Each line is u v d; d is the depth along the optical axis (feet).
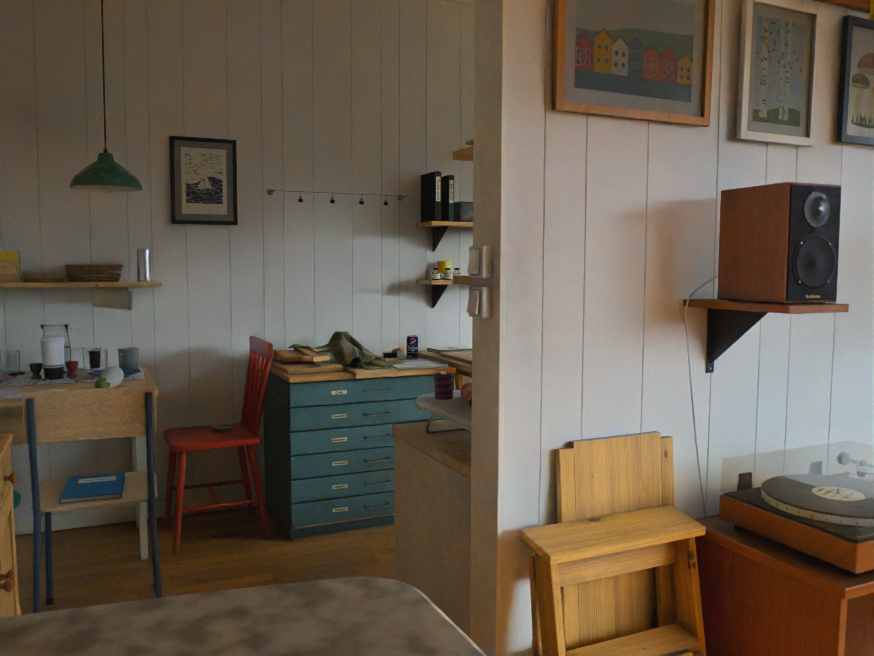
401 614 1.547
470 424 5.676
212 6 11.361
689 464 5.641
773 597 4.842
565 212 5.006
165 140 11.239
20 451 10.751
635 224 5.254
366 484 10.927
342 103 12.322
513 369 4.934
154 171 11.210
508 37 4.728
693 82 5.293
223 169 11.569
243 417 11.472
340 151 12.372
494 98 4.792
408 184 12.915
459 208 12.790
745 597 5.058
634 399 5.372
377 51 12.498
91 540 10.617
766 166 5.734
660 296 5.397
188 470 11.759
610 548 4.769
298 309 12.289
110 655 1.372
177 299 11.492
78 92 10.699
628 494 5.285
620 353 5.288
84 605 8.569
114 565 9.735
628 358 5.321
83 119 10.754
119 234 11.077
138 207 11.157
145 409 7.603
